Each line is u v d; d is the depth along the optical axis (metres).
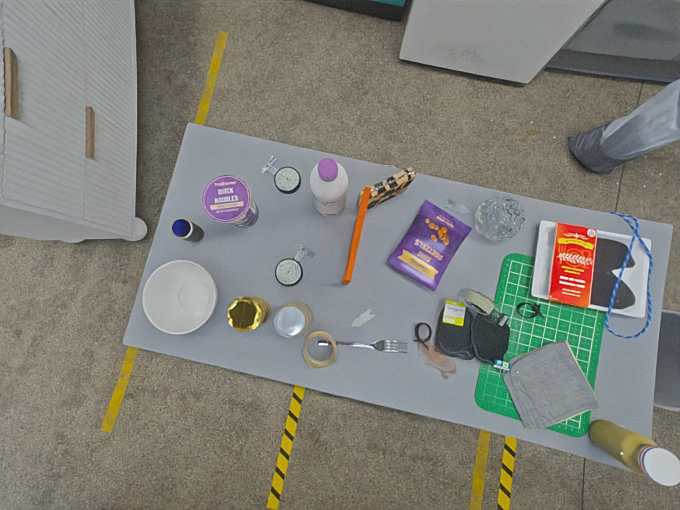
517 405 0.592
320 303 0.617
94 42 1.120
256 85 1.455
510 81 1.464
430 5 1.161
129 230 1.228
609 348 0.611
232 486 1.271
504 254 0.629
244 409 1.302
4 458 1.281
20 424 1.294
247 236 0.630
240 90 1.452
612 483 1.285
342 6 1.482
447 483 1.277
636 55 1.303
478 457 1.288
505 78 1.409
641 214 1.400
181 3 1.493
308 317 0.509
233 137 0.652
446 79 1.464
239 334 0.609
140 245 1.372
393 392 0.600
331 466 1.281
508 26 1.181
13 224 0.993
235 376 1.316
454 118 1.444
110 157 1.144
